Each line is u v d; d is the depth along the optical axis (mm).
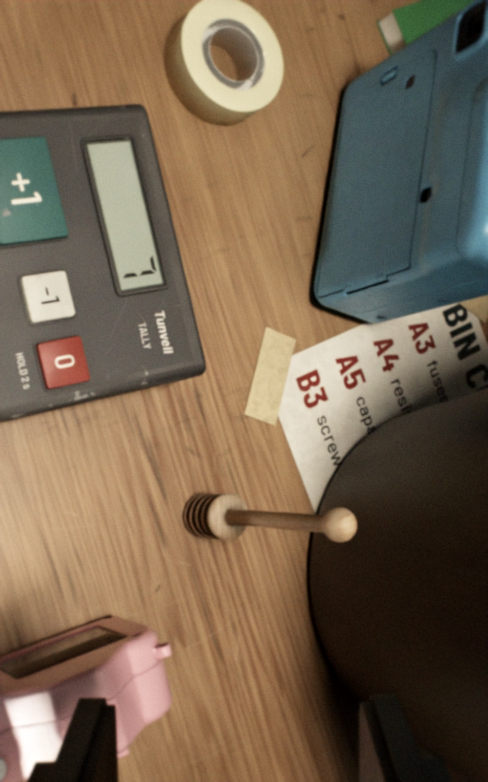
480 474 347
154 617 395
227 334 427
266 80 428
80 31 404
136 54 417
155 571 397
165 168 419
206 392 418
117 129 369
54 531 376
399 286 399
